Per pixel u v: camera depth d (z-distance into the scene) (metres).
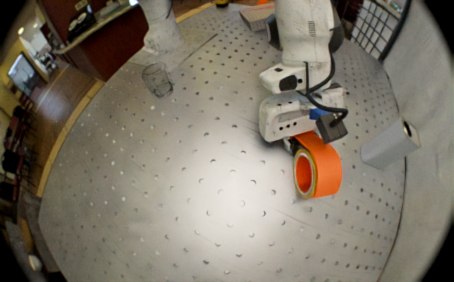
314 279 0.198
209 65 0.483
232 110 0.396
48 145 1.282
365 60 0.528
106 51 0.997
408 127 0.170
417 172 0.193
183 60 0.497
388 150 0.212
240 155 0.342
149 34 0.473
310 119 0.264
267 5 0.571
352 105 0.390
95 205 0.295
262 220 0.278
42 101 2.029
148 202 0.303
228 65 0.478
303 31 0.156
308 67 0.186
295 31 0.163
